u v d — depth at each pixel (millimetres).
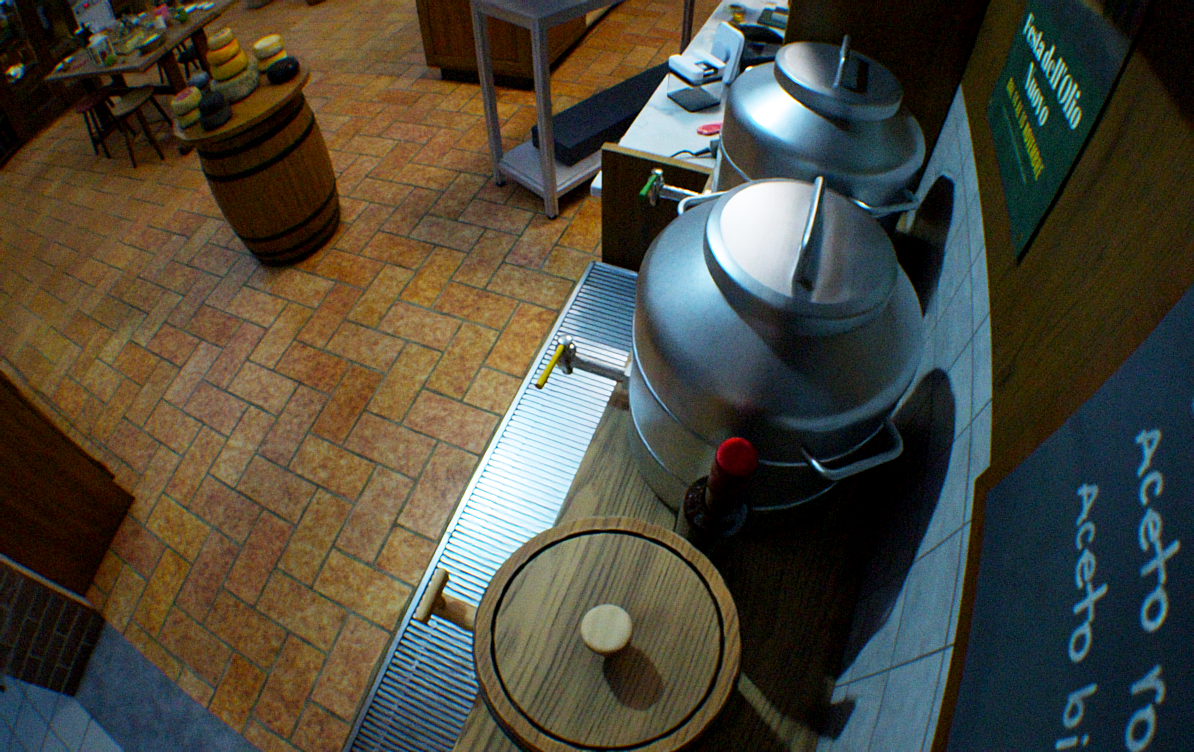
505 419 1157
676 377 514
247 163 1862
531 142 2551
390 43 3499
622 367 761
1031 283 422
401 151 2777
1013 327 443
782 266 472
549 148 2186
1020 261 454
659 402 566
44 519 1331
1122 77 284
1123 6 268
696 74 1327
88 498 1528
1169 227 230
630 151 1129
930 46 747
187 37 2501
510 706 360
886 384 488
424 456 1911
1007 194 501
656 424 605
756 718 585
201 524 1737
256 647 1540
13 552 1196
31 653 1148
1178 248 220
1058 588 249
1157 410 205
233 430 1937
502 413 2001
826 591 661
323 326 2186
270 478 1844
